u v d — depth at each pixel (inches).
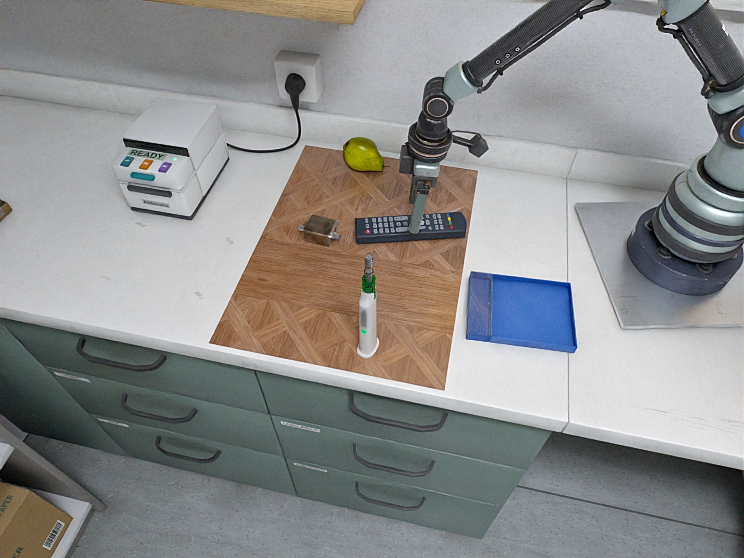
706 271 34.43
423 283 36.41
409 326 34.20
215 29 40.76
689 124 38.41
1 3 43.10
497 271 37.23
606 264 37.18
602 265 37.11
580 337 33.88
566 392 31.47
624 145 40.79
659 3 25.17
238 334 33.69
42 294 35.58
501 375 32.12
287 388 36.82
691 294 35.40
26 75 47.50
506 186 42.80
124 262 37.40
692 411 30.78
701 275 34.31
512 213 40.87
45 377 45.66
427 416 35.43
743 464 29.65
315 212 40.63
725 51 25.80
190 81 44.95
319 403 37.57
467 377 32.01
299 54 40.43
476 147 32.92
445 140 32.54
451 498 46.90
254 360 32.87
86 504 57.93
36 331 38.63
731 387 31.77
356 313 34.79
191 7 39.81
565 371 32.34
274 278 36.56
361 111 43.56
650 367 32.57
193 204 39.49
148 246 38.37
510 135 42.27
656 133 39.48
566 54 36.50
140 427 50.57
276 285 36.18
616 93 37.83
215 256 37.83
